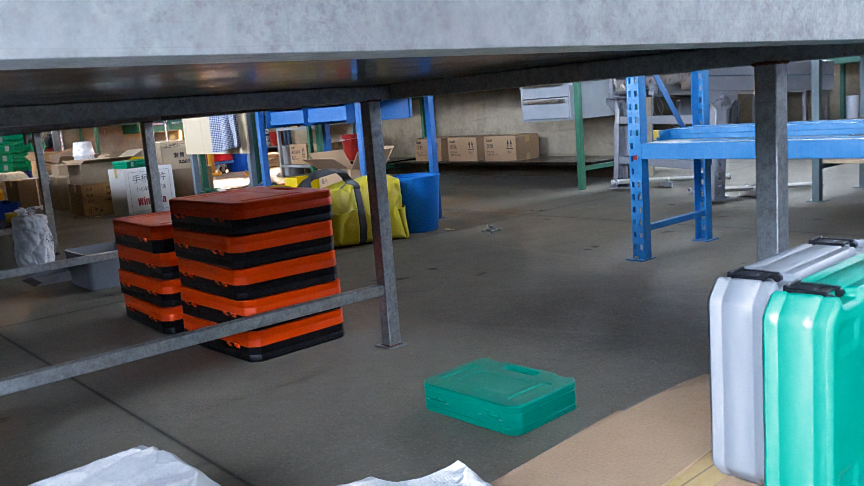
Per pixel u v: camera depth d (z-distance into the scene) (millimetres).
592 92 5892
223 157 10774
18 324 3023
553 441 1624
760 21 548
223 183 9108
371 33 342
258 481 1552
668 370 1976
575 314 2544
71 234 5601
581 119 5710
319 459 1629
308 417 1860
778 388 760
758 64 1394
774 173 1408
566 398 1751
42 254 4186
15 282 3910
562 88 5772
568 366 2064
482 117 7400
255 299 2285
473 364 1936
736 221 3983
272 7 311
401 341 2389
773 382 762
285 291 2344
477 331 2443
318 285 2420
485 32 385
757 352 802
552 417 1723
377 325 2603
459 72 1780
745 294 810
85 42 268
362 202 4120
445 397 1790
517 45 399
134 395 2111
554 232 4091
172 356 2440
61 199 7418
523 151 6645
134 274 2847
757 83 1404
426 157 7427
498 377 1836
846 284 774
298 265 2364
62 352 2585
